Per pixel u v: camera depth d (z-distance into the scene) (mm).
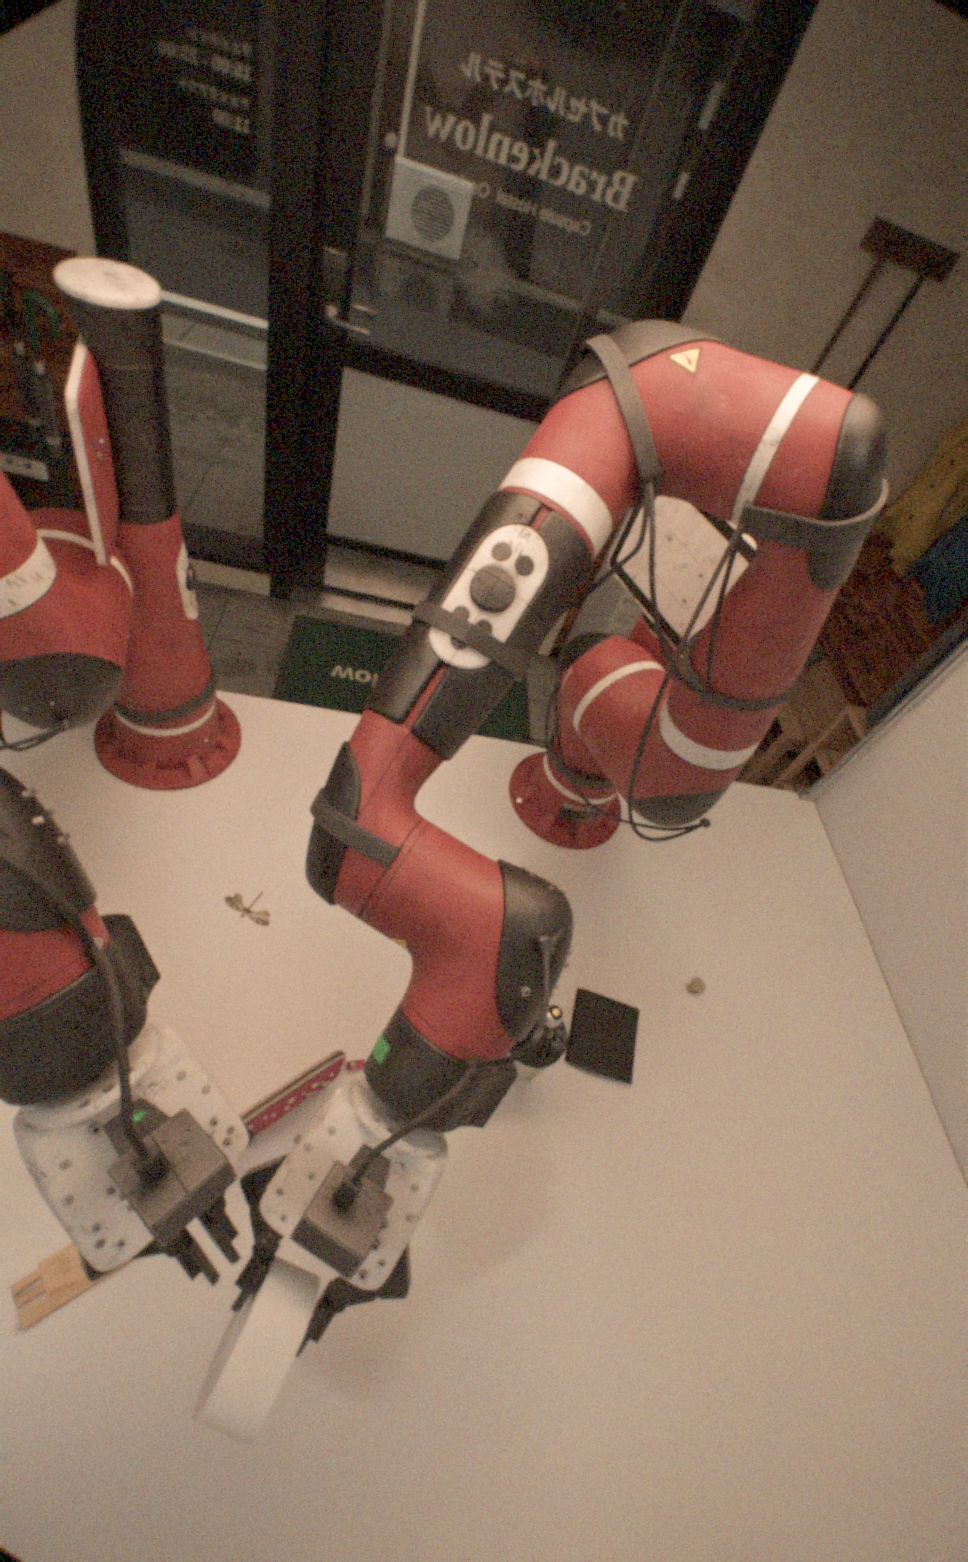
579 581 475
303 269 1746
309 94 1479
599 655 820
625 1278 738
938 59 1429
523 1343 676
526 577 442
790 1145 889
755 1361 723
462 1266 702
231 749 1012
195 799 956
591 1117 839
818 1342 752
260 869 919
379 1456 594
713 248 1726
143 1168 296
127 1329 598
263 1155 713
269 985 826
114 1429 557
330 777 445
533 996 432
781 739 2318
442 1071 422
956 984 991
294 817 985
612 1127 838
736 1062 944
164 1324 608
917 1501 680
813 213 1669
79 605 599
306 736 1085
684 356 442
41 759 924
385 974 878
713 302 1824
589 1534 599
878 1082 989
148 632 801
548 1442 633
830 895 1204
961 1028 972
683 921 1072
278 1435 584
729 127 1618
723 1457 663
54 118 1496
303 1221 351
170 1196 301
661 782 727
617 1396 670
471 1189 750
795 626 511
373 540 2537
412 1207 431
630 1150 827
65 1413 554
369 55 1511
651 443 453
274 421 2054
